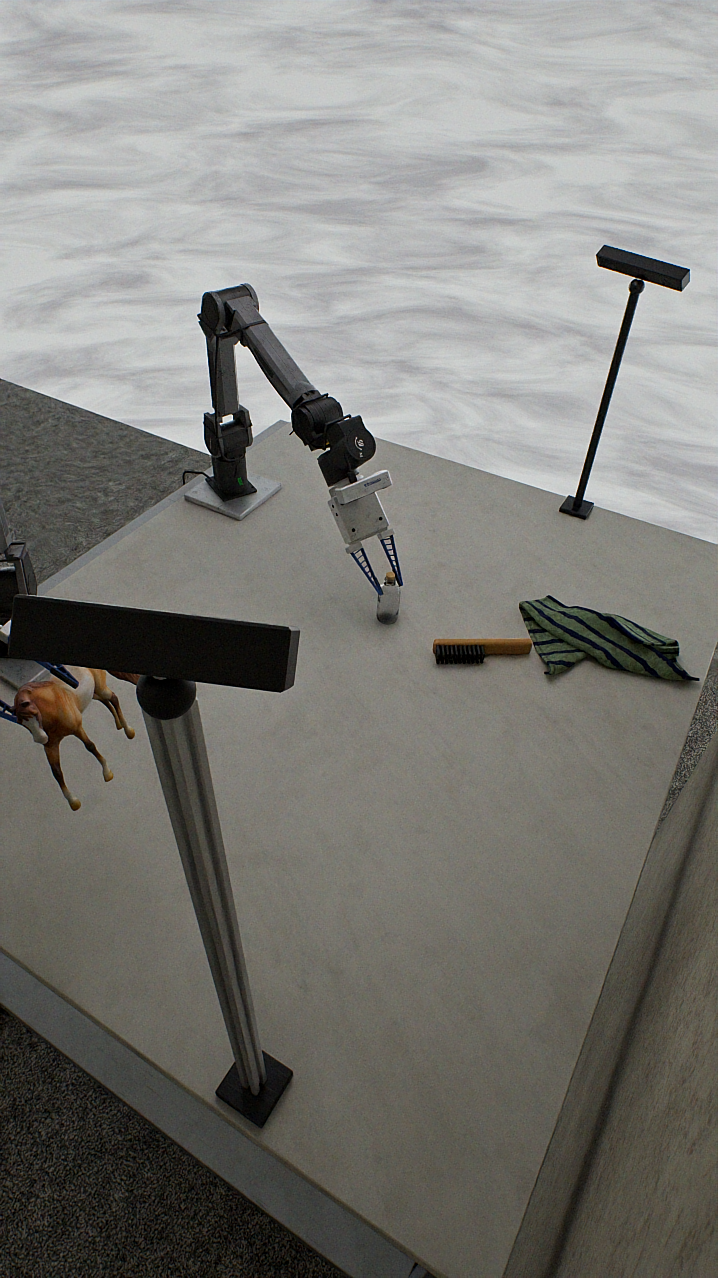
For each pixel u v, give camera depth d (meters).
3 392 3.849
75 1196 1.385
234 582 1.387
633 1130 0.635
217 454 1.497
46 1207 1.371
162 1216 1.367
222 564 1.426
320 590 1.377
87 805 1.022
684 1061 0.576
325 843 0.989
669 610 1.363
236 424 1.499
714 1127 0.444
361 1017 0.828
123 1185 1.401
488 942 0.896
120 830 0.995
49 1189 1.392
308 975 0.861
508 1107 0.766
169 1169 1.422
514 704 1.182
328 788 1.054
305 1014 0.829
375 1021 0.825
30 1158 1.427
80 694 0.780
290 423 1.853
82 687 0.784
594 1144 0.770
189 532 1.500
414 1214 0.697
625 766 1.097
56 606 0.315
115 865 0.957
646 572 1.445
